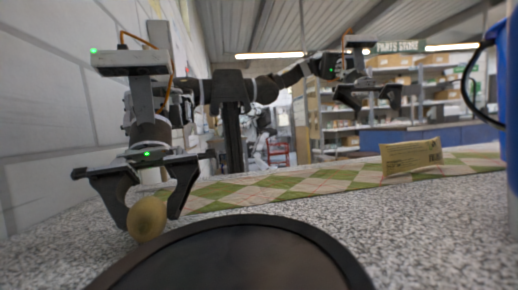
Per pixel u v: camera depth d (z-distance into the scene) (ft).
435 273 0.472
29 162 1.030
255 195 1.102
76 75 1.416
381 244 0.587
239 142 2.516
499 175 1.104
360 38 1.764
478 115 1.278
